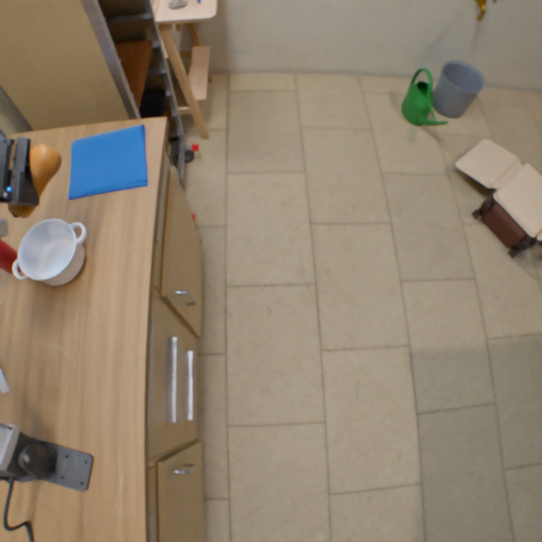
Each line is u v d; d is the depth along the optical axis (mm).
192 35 1766
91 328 696
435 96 2005
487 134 2020
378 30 1814
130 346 687
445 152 1956
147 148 839
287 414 1494
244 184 1851
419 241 1764
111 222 773
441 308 1652
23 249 682
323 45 1924
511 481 1387
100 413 643
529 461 1414
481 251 1753
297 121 1997
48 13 669
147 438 649
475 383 1535
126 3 1061
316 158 1913
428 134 1996
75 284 726
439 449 1441
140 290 724
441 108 2012
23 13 663
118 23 1128
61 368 668
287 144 1940
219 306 1642
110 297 718
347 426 1478
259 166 1889
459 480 1395
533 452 1427
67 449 608
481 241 1772
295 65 2066
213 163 1893
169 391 935
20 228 768
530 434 1454
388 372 1554
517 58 1925
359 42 1897
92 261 743
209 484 1393
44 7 656
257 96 2059
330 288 1677
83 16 684
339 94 2079
